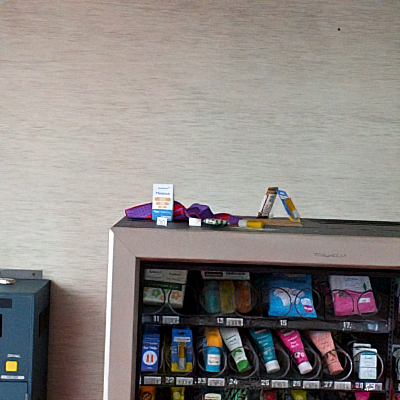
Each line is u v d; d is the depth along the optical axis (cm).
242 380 178.5
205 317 177.7
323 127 256.9
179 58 254.2
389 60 257.3
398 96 257.7
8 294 223.9
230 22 254.6
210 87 254.9
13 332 224.1
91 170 253.8
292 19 255.5
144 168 254.6
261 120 255.9
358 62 256.8
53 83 252.6
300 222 206.6
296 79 256.1
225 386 177.8
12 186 252.8
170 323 177.2
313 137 256.8
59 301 254.4
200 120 255.0
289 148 256.5
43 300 240.3
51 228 253.7
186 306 188.9
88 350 255.2
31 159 252.9
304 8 255.6
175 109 254.5
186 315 177.5
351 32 256.5
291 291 183.1
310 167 257.0
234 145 255.7
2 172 252.5
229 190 256.0
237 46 254.9
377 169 258.0
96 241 254.5
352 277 186.6
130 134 254.1
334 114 256.9
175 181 255.1
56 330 254.6
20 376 224.5
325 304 197.9
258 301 184.5
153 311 179.9
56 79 252.6
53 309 254.4
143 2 253.2
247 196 256.3
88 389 255.6
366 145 257.7
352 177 257.7
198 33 254.3
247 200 256.3
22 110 252.3
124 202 254.6
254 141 256.0
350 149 257.5
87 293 254.8
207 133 255.2
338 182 257.5
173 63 254.1
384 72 257.3
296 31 255.7
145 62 253.7
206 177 255.5
